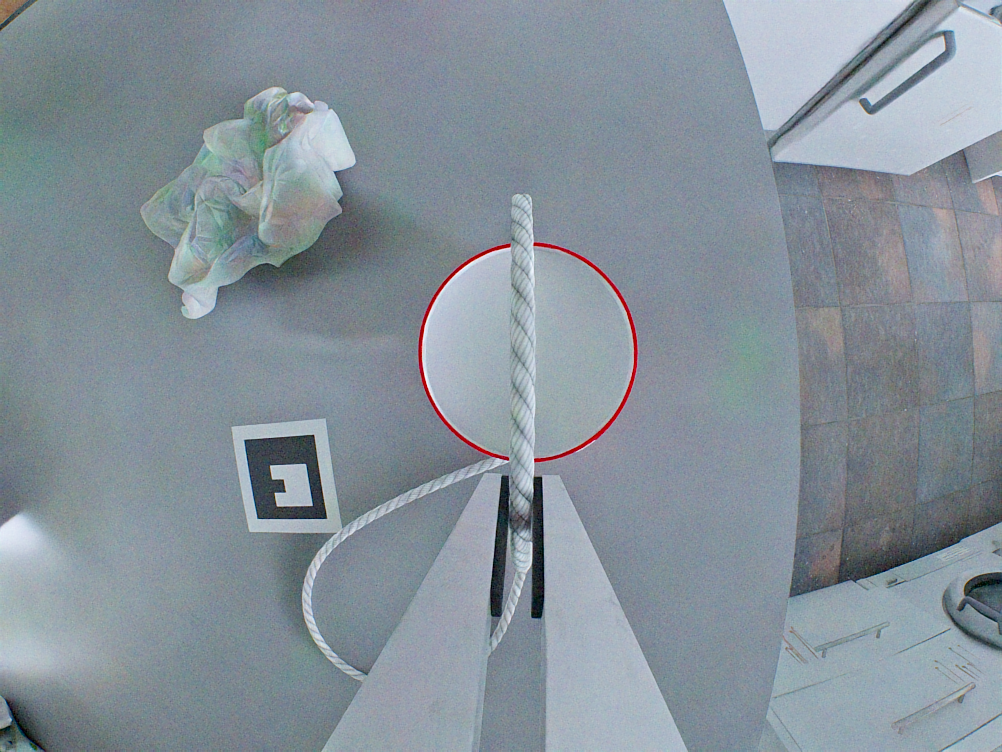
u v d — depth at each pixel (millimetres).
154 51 211
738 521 199
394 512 209
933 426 1025
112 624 228
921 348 1021
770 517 198
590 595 65
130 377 218
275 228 161
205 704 225
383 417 208
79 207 218
